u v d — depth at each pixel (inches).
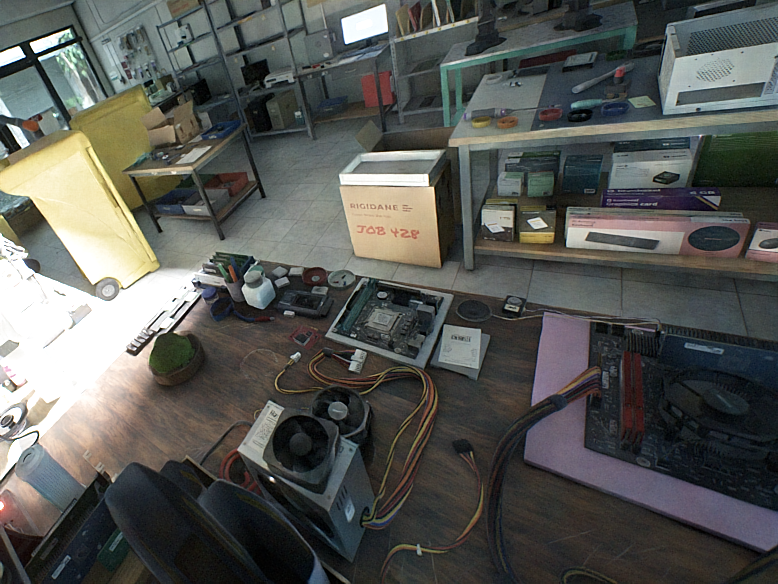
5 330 43.99
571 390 19.99
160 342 35.59
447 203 79.88
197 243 133.51
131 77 258.80
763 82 45.41
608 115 52.81
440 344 27.37
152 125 147.37
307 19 165.21
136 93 146.01
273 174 158.17
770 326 51.47
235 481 25.18
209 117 213.26
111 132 155.89
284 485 18.91
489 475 19.53
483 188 98.69
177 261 128.33
